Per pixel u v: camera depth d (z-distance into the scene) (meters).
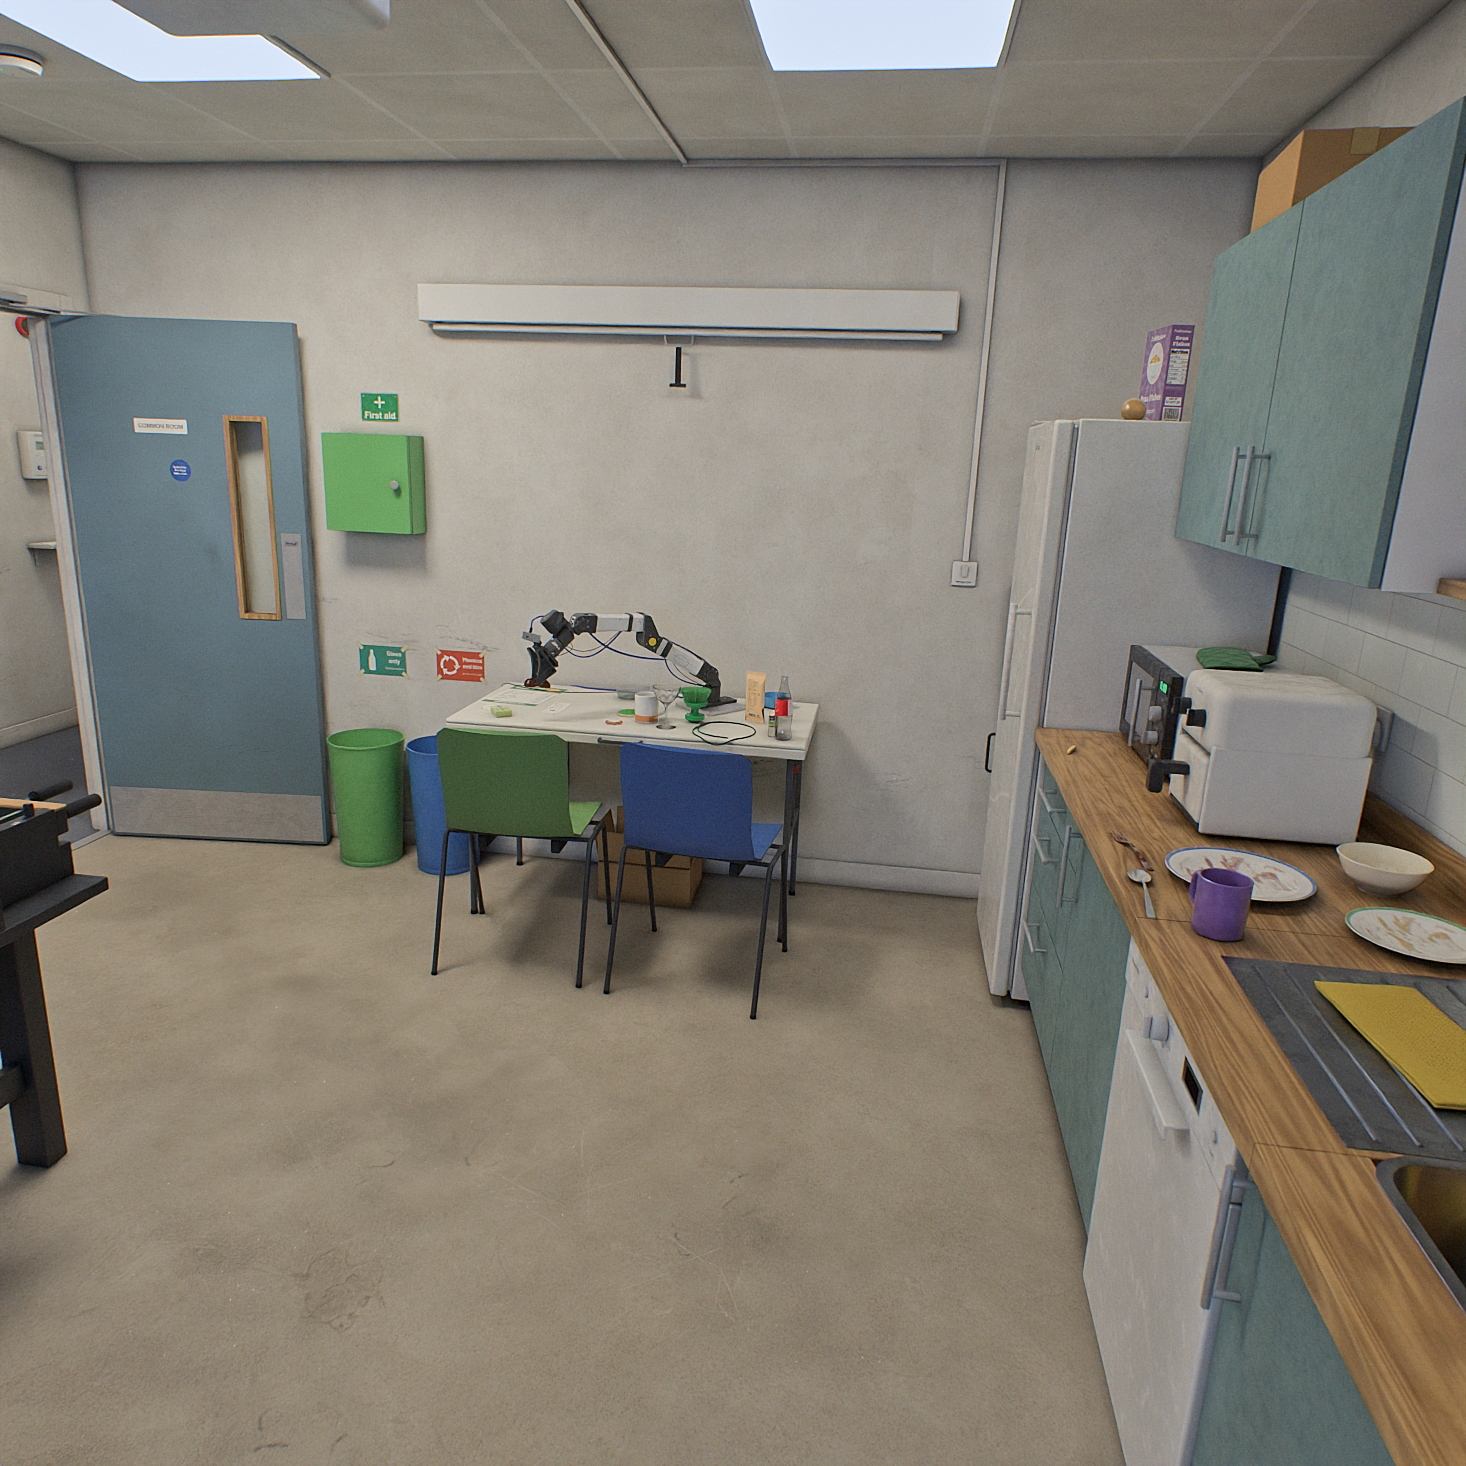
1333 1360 1.018
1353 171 1.810
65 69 2.875
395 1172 2.392
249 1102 2.624
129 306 3.980
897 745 3.931
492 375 3.825
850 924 3.759
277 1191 2.317
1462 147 1.475
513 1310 2.021
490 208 3.679
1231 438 2.363
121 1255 2.121
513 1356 1.919
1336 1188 1.084
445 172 3.673
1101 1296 1.860
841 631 3.856
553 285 3.622
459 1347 1.934
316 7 1.177
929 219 3.465
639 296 3.583
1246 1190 1.269
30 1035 2.279
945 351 3.559
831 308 3.494
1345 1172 1.110
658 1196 2.346
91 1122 2.526
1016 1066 2.908
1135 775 2.530
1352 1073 1.293
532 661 3.458
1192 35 2.374
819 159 3.460
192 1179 2.345
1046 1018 2.674
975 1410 1.845
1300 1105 1.225
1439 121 1.523
